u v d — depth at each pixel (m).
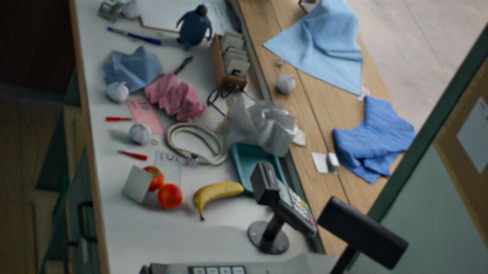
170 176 2.169
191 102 2.352
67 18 3.547
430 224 1.781
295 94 2.556
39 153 3.469
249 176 2.276
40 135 3.546
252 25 2.754
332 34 2.814
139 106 2.328
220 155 2.289
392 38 5.241
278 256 2.102
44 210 3.135
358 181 2.358
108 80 2.349
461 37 5.585
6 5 3.460
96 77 2.354
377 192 2.352
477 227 1.625
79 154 2.785
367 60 2.852
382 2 5.547
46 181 3.181
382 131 2.549
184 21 2.571
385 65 4.972
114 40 2.508
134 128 2.200
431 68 5.141
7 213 3.186
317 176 2.310
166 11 2.710
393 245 1.666
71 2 2.606
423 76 5.037
